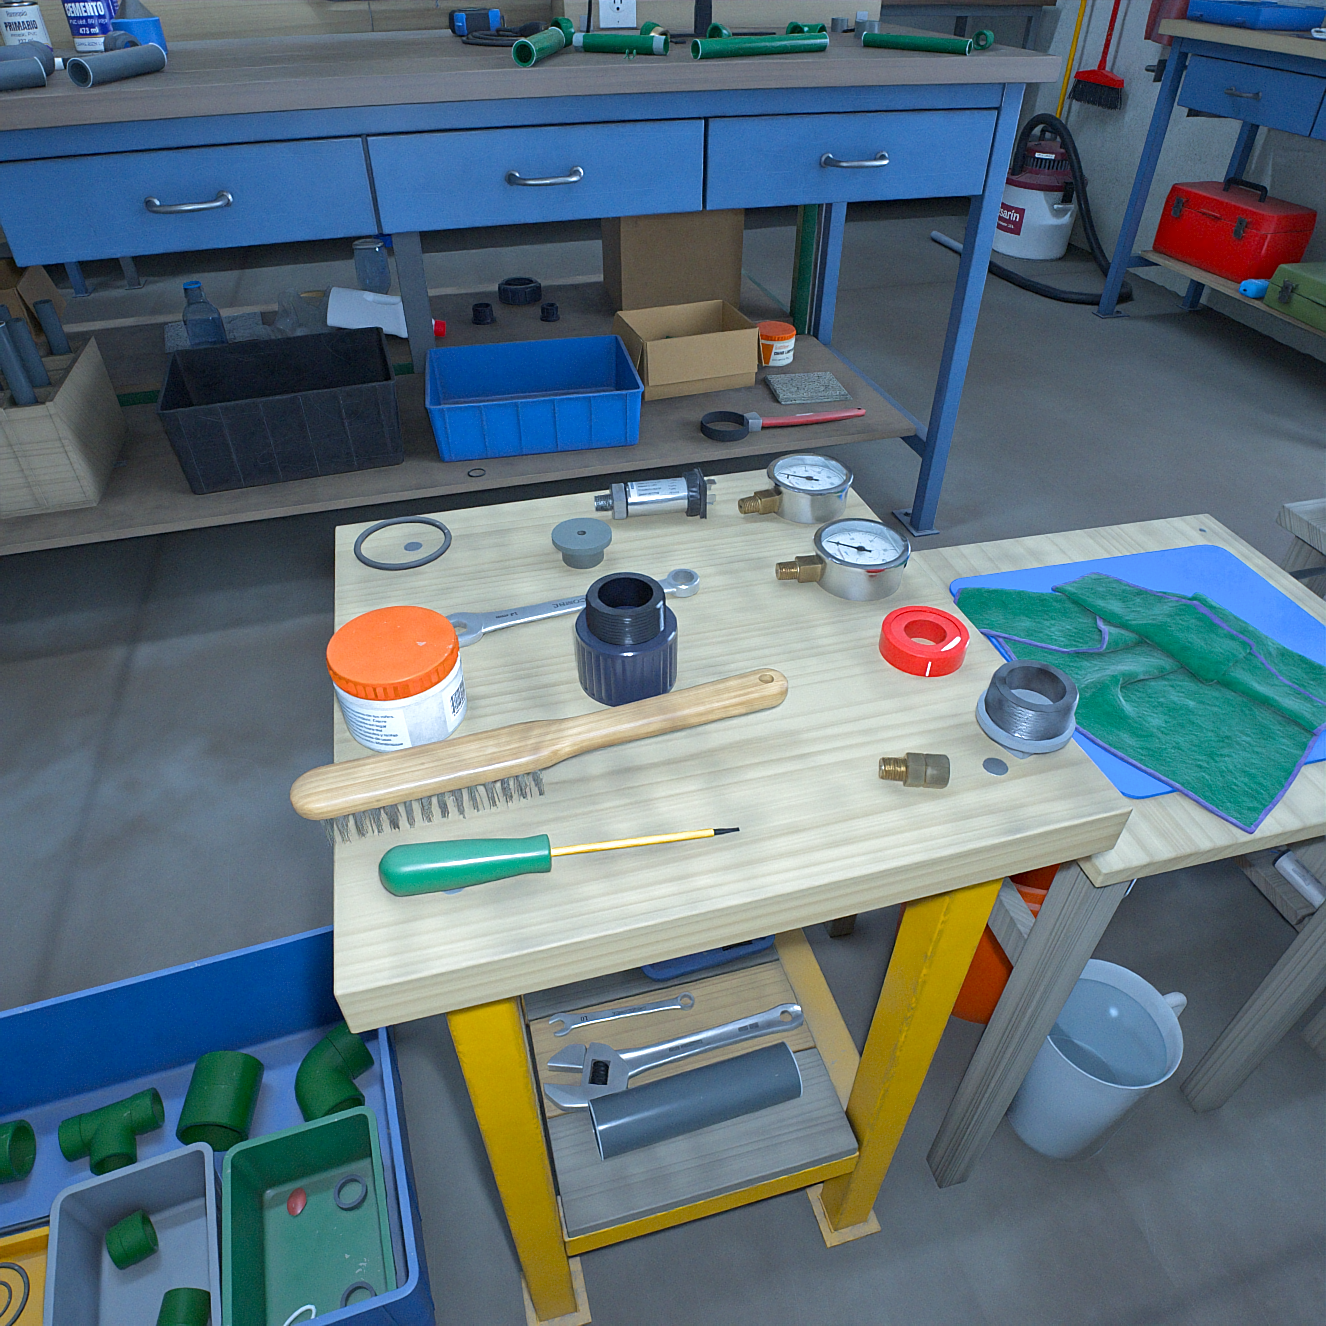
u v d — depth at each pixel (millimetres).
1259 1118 999
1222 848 596
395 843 469
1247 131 2765
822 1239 911
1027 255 3539
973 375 2644
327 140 1237
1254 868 1100
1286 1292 866
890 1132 774
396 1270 869
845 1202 861
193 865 1275
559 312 2417
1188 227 2772
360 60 1318
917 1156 974
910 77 1355
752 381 2028
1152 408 2476
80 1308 818
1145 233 3348
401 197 1305
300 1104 970
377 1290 868
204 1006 1000
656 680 542
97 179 1191
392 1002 417
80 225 1218
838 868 457
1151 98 3201
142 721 1504
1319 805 620
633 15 1673
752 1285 879
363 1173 952
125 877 1258
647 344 1889
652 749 522
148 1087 1024
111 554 1902
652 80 1269
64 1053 970
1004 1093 815
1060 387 2582
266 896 1235
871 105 1393
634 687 539
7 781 1397
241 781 1400
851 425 1879
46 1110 1001
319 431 1648
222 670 1606
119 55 1179
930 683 567
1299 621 778
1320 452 2279
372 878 452
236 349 1787
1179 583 822
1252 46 2298
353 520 2005
